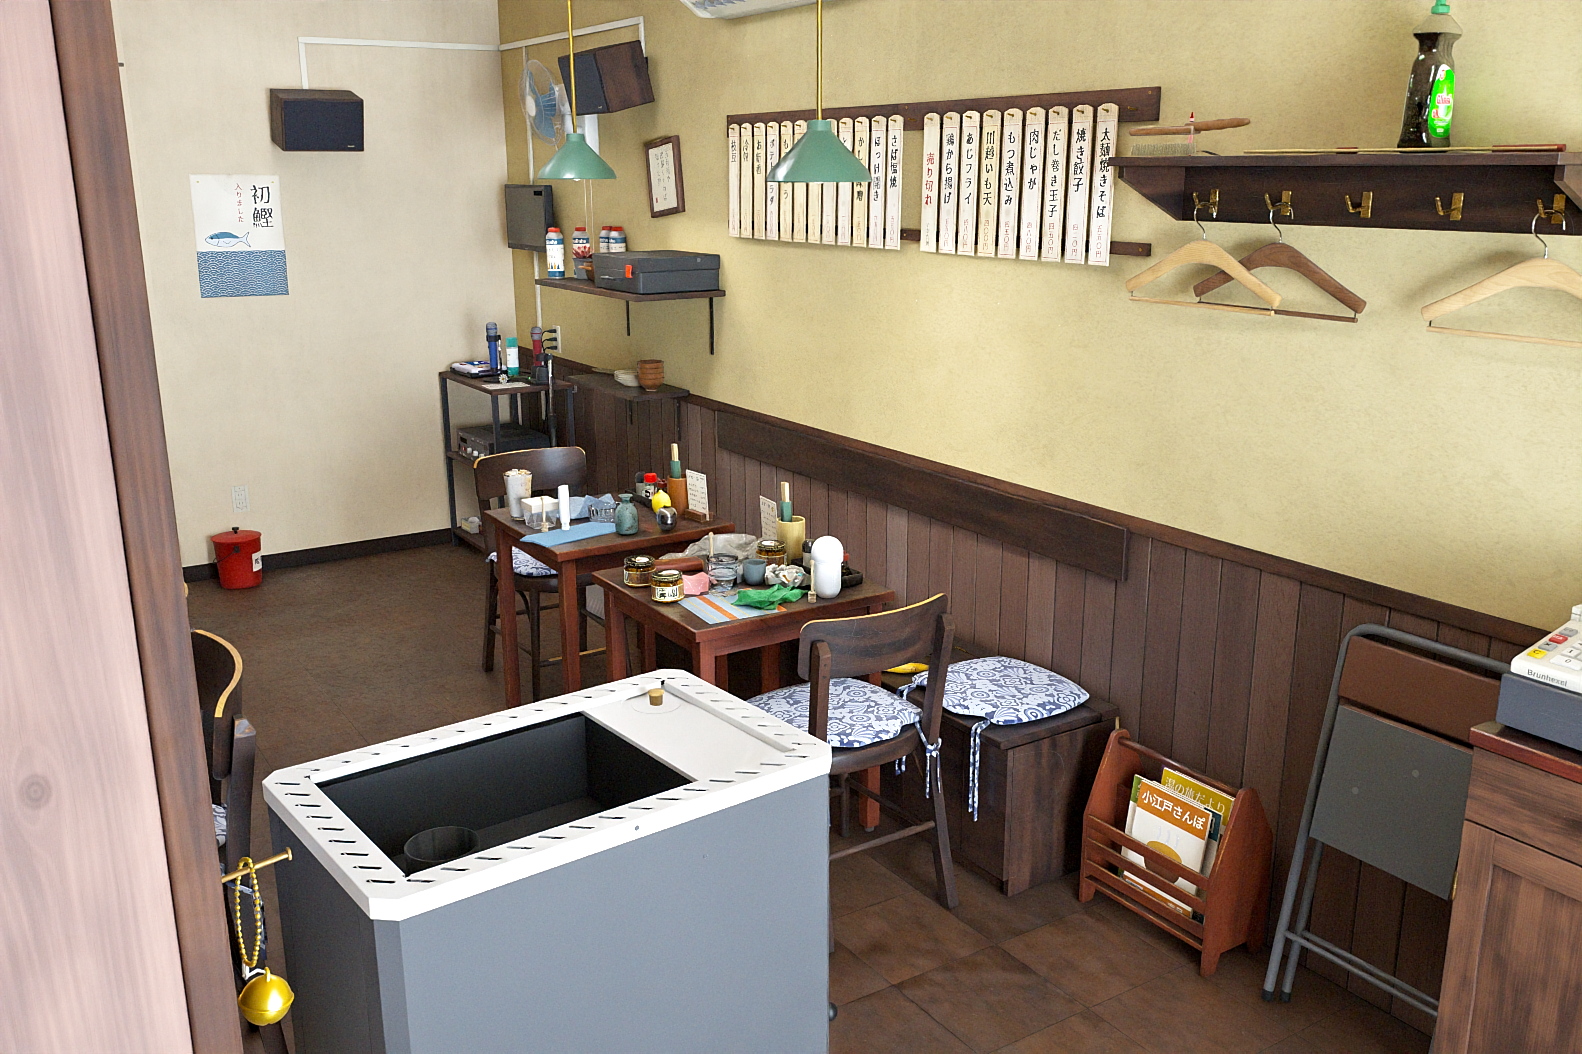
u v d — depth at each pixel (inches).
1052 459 140.74
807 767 85.78
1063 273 135.53
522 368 256.07
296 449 243.51
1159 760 126.69
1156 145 114.31
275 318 236.77
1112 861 128.93
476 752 90.97
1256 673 122.40
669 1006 82.89
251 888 90.77
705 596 138.94
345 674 194.74
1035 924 129.73
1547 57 93.47
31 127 18.95
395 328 248.42
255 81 226.96
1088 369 134.54
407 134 242.16
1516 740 84.23
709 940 83.81
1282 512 117.47
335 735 173.81
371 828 87.36
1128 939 127.14
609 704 96.61
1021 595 147.96
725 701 95.62
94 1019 22.06
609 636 148.32
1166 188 119.27
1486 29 96.71
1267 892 123.54
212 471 236.59
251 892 90.68
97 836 21.47
